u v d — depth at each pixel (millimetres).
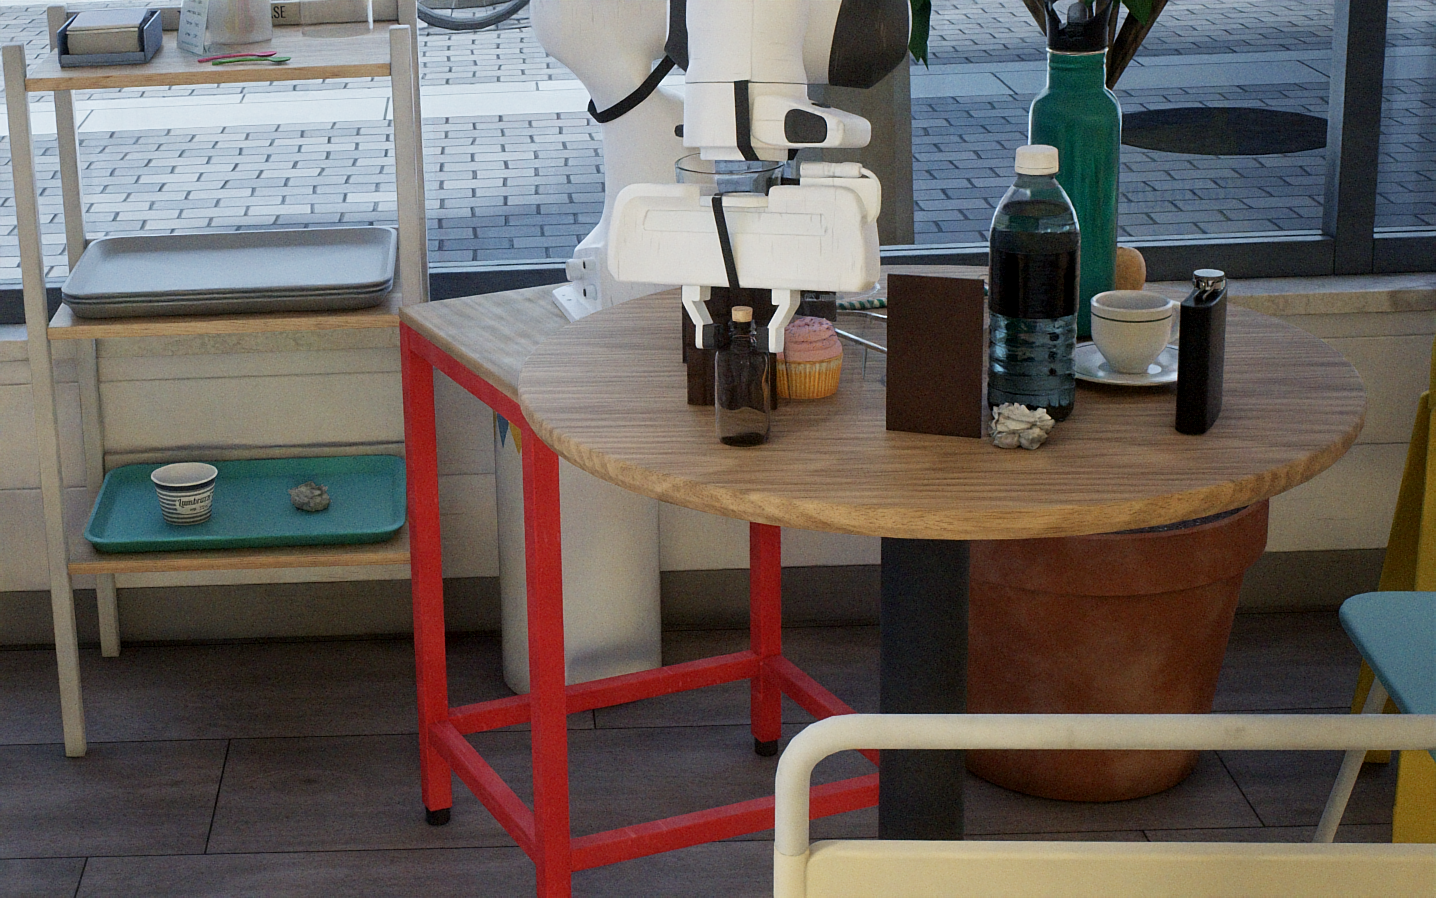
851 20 1795
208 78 2808
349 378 3281
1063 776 2791
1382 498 3265
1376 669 2034
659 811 2837
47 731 3132
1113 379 1863
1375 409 3231
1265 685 3079
